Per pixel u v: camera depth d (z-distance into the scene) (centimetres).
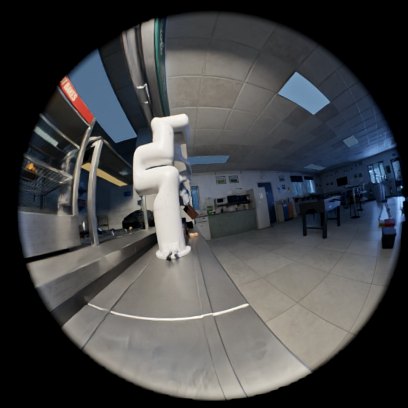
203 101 134.3
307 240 195.6
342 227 169.9
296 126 187.1
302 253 151.3
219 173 483.5
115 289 12.8
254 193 439.3
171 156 38.2
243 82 97.9
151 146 34.4
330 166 458.4
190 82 94.3
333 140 198.9
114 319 6.0
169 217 34.2
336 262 81.6
